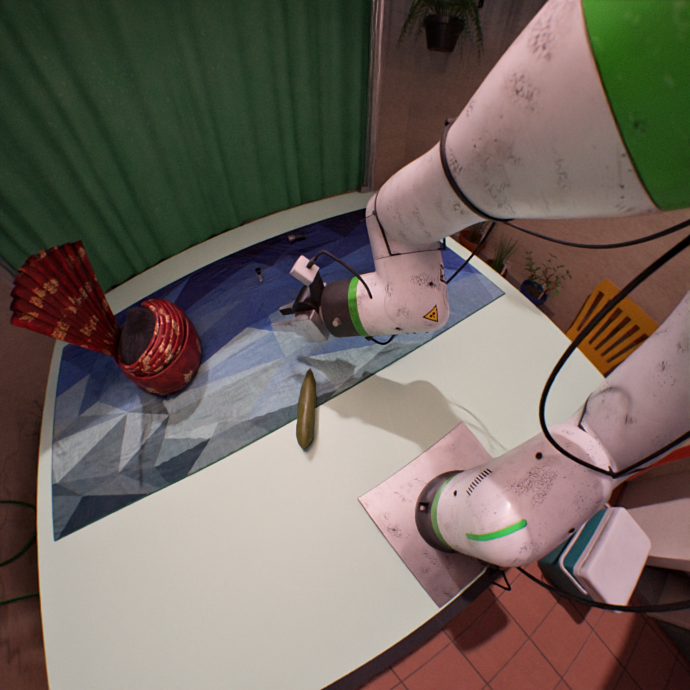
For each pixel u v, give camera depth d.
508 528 0.177
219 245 0.855
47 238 0.477
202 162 0.668
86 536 0.315
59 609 0.224
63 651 0.187
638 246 0.682
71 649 0.193
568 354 0.129
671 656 0.469
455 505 0.261
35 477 0.858
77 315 0.347
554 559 0.798
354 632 0.281
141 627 0.243
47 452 0.397
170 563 0.321
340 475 0.447
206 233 0.874
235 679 0.220
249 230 0.906
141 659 0.212
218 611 0.285
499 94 0.083
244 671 0.229
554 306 1.217
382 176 1.639
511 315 0.677
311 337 0.469
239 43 0.432
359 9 0.470
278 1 0.379
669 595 0.578
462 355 0.597
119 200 0.572
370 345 0.607
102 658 0.198
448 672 0.628
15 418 0.883
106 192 0.527
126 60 0.325
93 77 0.308
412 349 0.603
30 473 0.838
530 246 1.183
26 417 0.965
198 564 0.330
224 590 0.309
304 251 0.812
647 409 0.160
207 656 0.236
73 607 0.233
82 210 0.513
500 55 0.681
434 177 0.184
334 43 0.539
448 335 0.629
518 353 0.602
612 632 0.606
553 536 0.169
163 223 0.724
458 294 0.712
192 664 0.224
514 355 0.598
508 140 0.094
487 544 0.186
